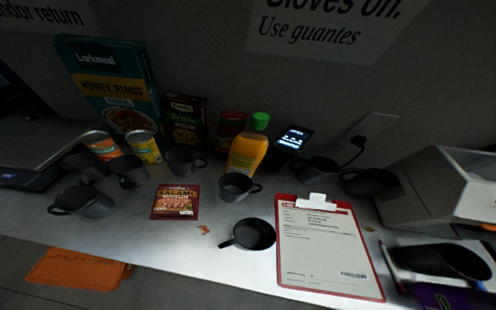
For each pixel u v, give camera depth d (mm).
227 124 384
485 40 239
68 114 585
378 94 332
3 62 436
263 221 310
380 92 328
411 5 222
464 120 345
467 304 235
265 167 498
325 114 394
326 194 452
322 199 415
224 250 342
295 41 280
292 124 439
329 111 385
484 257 363
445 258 325
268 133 484
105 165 422
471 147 398
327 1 233
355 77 313
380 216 412
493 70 267
